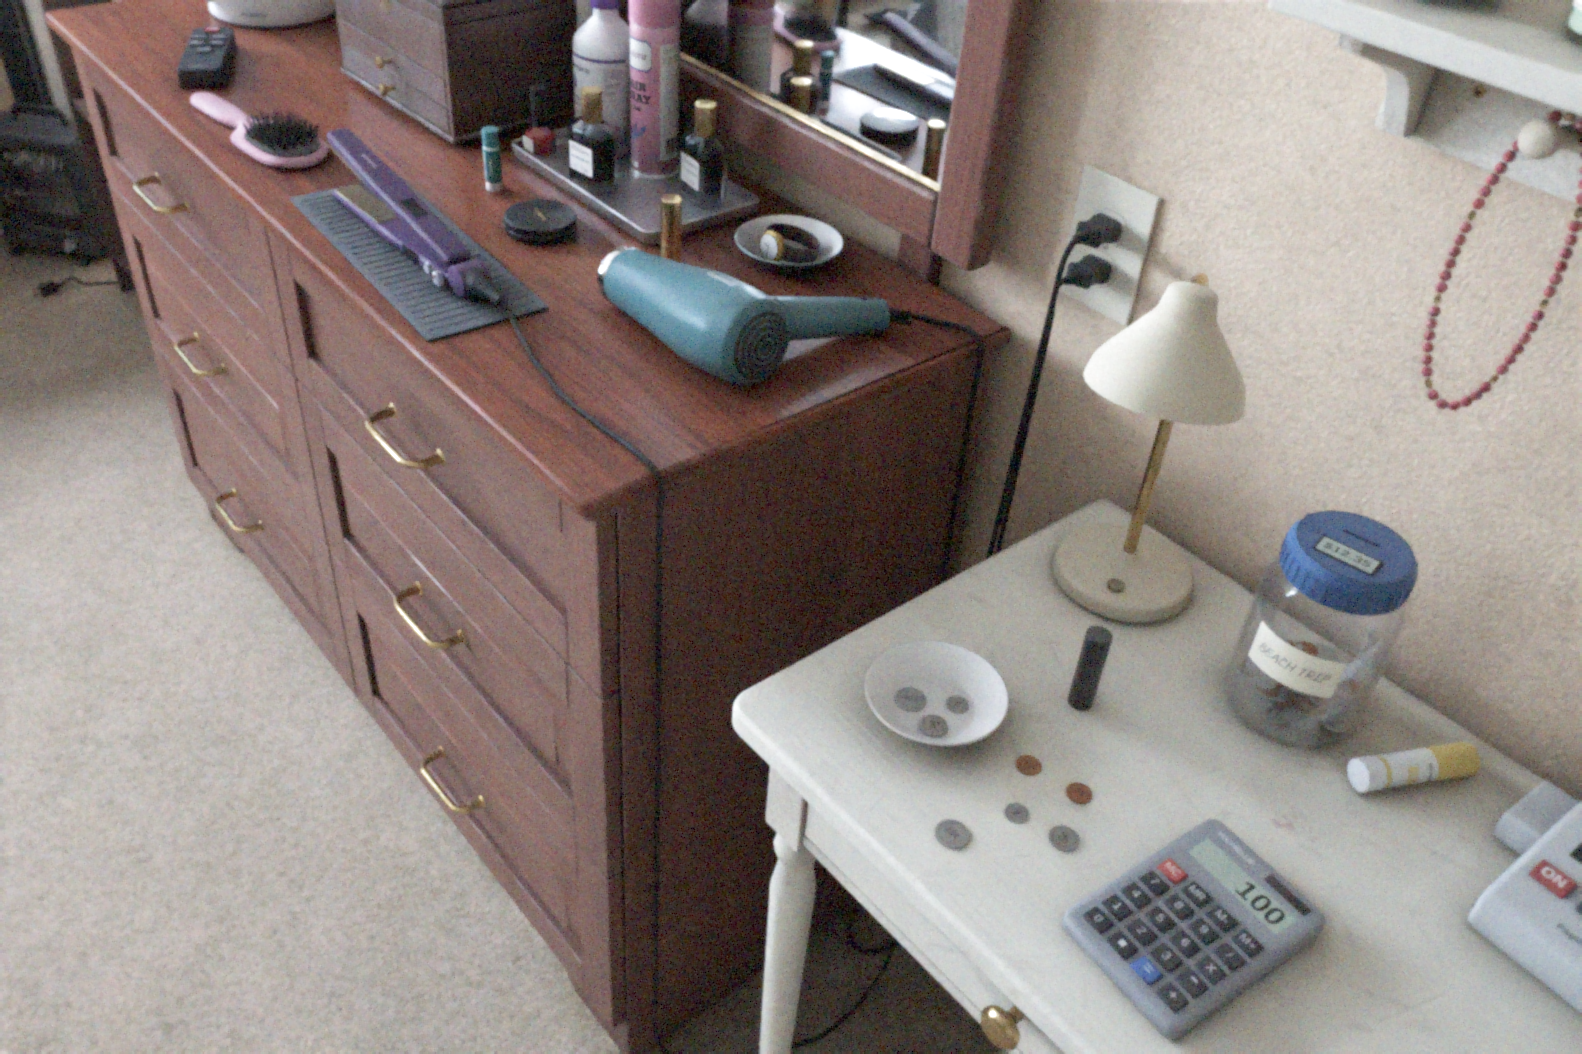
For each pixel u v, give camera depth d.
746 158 1.505
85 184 2.843
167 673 1.990
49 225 2.912
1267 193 1.015
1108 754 0.978
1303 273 1.016
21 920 1.647
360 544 1.587
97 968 1.603
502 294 1.226
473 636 1.365
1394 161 0.930
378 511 1.472
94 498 2.301
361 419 1.388
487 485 1.204
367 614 1.648
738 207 1.374
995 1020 0.871
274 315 1.494
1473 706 1.038
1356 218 0.967
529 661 1.260
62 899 1.674
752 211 1.391
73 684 1.960
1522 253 0.886
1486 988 0.842
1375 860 0.917
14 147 2.795
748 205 1.381
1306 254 1.009
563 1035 1.576
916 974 1.673
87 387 2.564
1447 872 0.913
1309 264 1.010
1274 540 1.128
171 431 2.470
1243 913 0.854
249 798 1.818
